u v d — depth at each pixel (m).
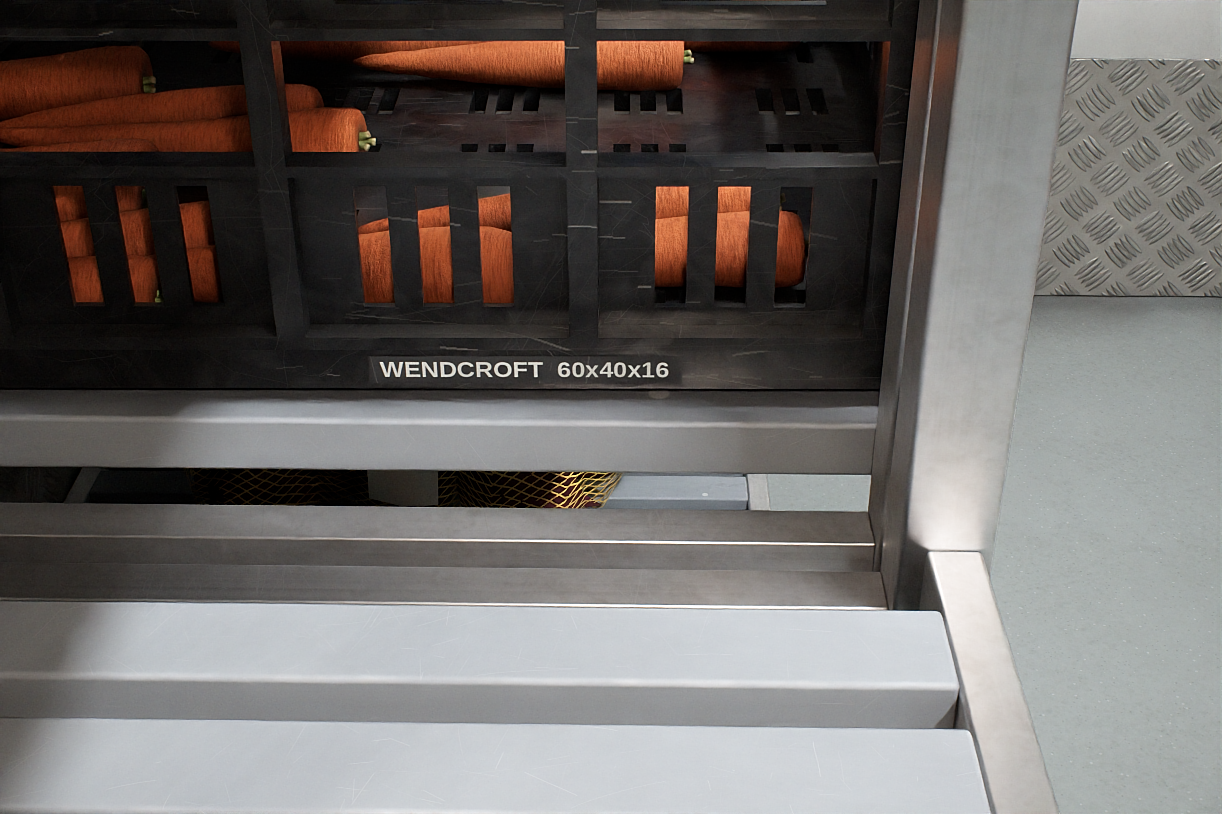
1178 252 1.891
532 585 0.523
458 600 0.516
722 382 0.556
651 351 0.549
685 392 0.571
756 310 0.551
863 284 0.545
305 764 0.411
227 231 0.537
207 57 0.844
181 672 0.442
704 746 0.416
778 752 0.414
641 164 0.515
